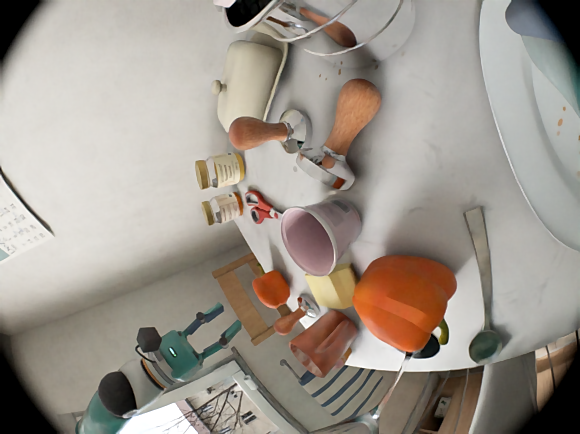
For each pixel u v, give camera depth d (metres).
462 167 0.078
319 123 0.169
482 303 0.071
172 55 0.165
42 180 0.091
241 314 0.599
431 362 0.112
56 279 0.178
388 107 0.108
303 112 0.176
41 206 0.103
